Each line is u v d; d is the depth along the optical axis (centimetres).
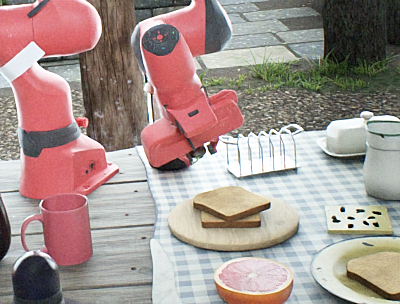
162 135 158.9
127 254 141.1
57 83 166.2
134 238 146.7
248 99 471.2
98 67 292.7
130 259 139.2
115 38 289.0
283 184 162.3
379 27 508.5
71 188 167.8
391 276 120.8
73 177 167.5
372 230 138.0
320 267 125.5
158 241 144.2
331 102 450.0
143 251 141.6
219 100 160.2
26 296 117.7
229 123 162.2
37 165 168.0
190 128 151.1
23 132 168.0
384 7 509.1
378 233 137.9
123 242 145.6
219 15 154.2
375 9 504.5
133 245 144.1
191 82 151.7
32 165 168.7
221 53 582.7
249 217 142.4
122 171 178.7
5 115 492.9
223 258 135.8
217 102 160.4
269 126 422.8
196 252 138.8
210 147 166.5
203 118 151.5
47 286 117.5
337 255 128.7
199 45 155.2
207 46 155.3
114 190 169.0
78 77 560.4
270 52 570.4
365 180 152.9
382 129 154.8
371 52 509.5
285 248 136.8
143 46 149.0
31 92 164.5
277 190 159.8
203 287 127.5
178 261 136.4
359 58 510.1
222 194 149.8
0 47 162.8
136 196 164.8
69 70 582.3
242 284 118.5
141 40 150.1
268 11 709.3
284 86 488.7
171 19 156.4
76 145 169.8
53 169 167.4
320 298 120.8
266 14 697.9
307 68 521.5
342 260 127.8
